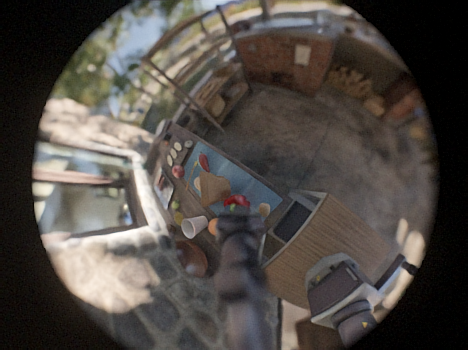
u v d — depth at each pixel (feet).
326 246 0.697
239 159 3.946
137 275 0.652
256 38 1.496
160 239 1.564
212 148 1.445
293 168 3.083
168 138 2.035
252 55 2.364
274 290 0.821
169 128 2.218
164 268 1.091
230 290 0.177
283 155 3.263
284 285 0.789
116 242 0.776
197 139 1.617
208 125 4.581
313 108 2.804
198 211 1.441
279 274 0.857
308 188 2.805
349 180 2.134
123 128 4.172
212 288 1.236
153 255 1.173
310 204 2.347
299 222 2.160
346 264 0.398
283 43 1.318
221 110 3.661
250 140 3.833
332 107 2.419
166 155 1.952
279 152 3.330
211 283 1.323
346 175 2.203
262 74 3.234
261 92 3.827
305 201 2.423
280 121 3.382
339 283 0.312
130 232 1.164
